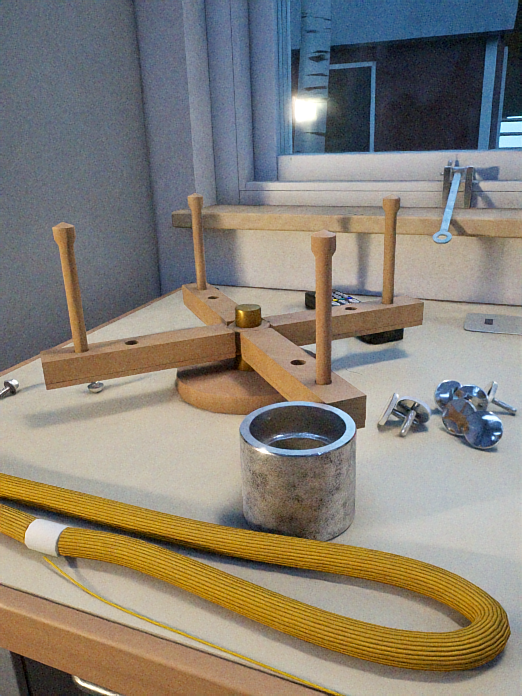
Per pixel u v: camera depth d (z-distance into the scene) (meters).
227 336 0.573
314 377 0.463
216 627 0.314
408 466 0.454
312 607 0.303
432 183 0.905
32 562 0.367
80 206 0.854
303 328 0.601
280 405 0.415
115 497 0.430
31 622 0.329
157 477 0.453
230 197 1.042
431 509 0.403
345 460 0.365
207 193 1.024
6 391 0.603
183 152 0.972
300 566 0.347
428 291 0.891
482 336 0.722
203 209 0.990
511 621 0.311
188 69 0.928
